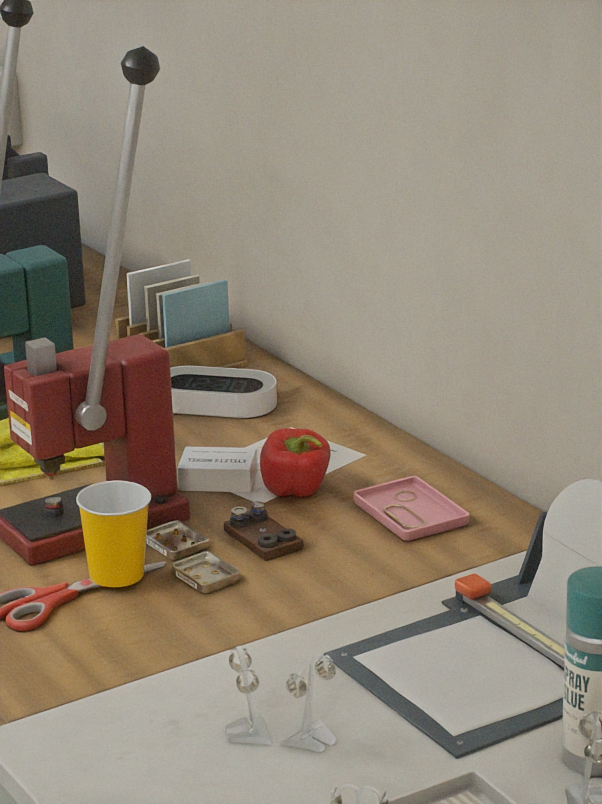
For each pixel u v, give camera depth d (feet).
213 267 9.550
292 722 6.311
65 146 10.633
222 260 9.459
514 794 5.928
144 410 7.529
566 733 6.001
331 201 8.520
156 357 7.485
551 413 7.554
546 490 7.695
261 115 8.845
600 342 7.207
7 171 10.245
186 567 7.360
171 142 9.615
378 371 8.519
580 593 5.785
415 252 8.073
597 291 7.154
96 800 5.960
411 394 8.343
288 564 7.391
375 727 6.272
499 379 7.787
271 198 8.939
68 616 7.090
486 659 6.586
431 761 6.095
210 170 9.353
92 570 7.235
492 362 7.800
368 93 8.092
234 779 6.038
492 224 7.590
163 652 6.849
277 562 7.408
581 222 7.139
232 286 9.435
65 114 10.541
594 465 7.405
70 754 6.184
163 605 7.142
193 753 6.170
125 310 9.777
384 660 6.602
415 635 6.747
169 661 6.795
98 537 7.136
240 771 6.076
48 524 7.517
